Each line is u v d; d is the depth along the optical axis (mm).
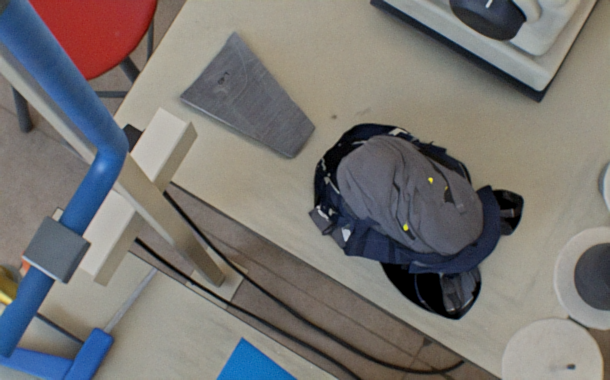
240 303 2424
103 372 1664
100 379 1663
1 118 2475
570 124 1702
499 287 1674
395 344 2411
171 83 1714
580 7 1620
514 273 1677
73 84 773
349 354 2409
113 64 2029
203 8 1727
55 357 1647
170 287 1678
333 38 1720
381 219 1583
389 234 1592
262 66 1701
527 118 1704
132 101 1712
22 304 997
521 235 1683
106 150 962
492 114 1705
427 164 1593
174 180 1697
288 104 1694
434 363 2405
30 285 999
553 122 1703
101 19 2036
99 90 2480
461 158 1697
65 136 1011
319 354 2405
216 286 2391
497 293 1673
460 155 1698
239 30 1723
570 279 1405
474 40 1639
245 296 2425
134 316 1674
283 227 1687
